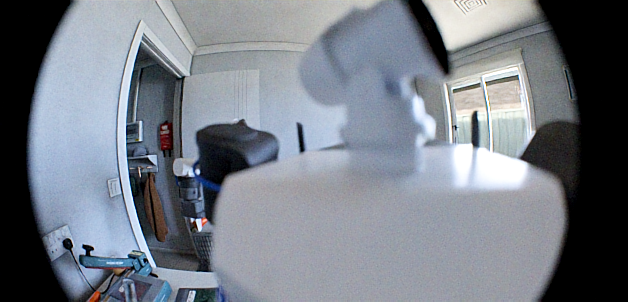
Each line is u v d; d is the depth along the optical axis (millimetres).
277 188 85
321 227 61
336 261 50
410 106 71
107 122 385
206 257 1289
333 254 52
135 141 1158
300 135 255
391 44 57
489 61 857
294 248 60
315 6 1009
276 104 1636
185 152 1293
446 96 1679
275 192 83
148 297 207
